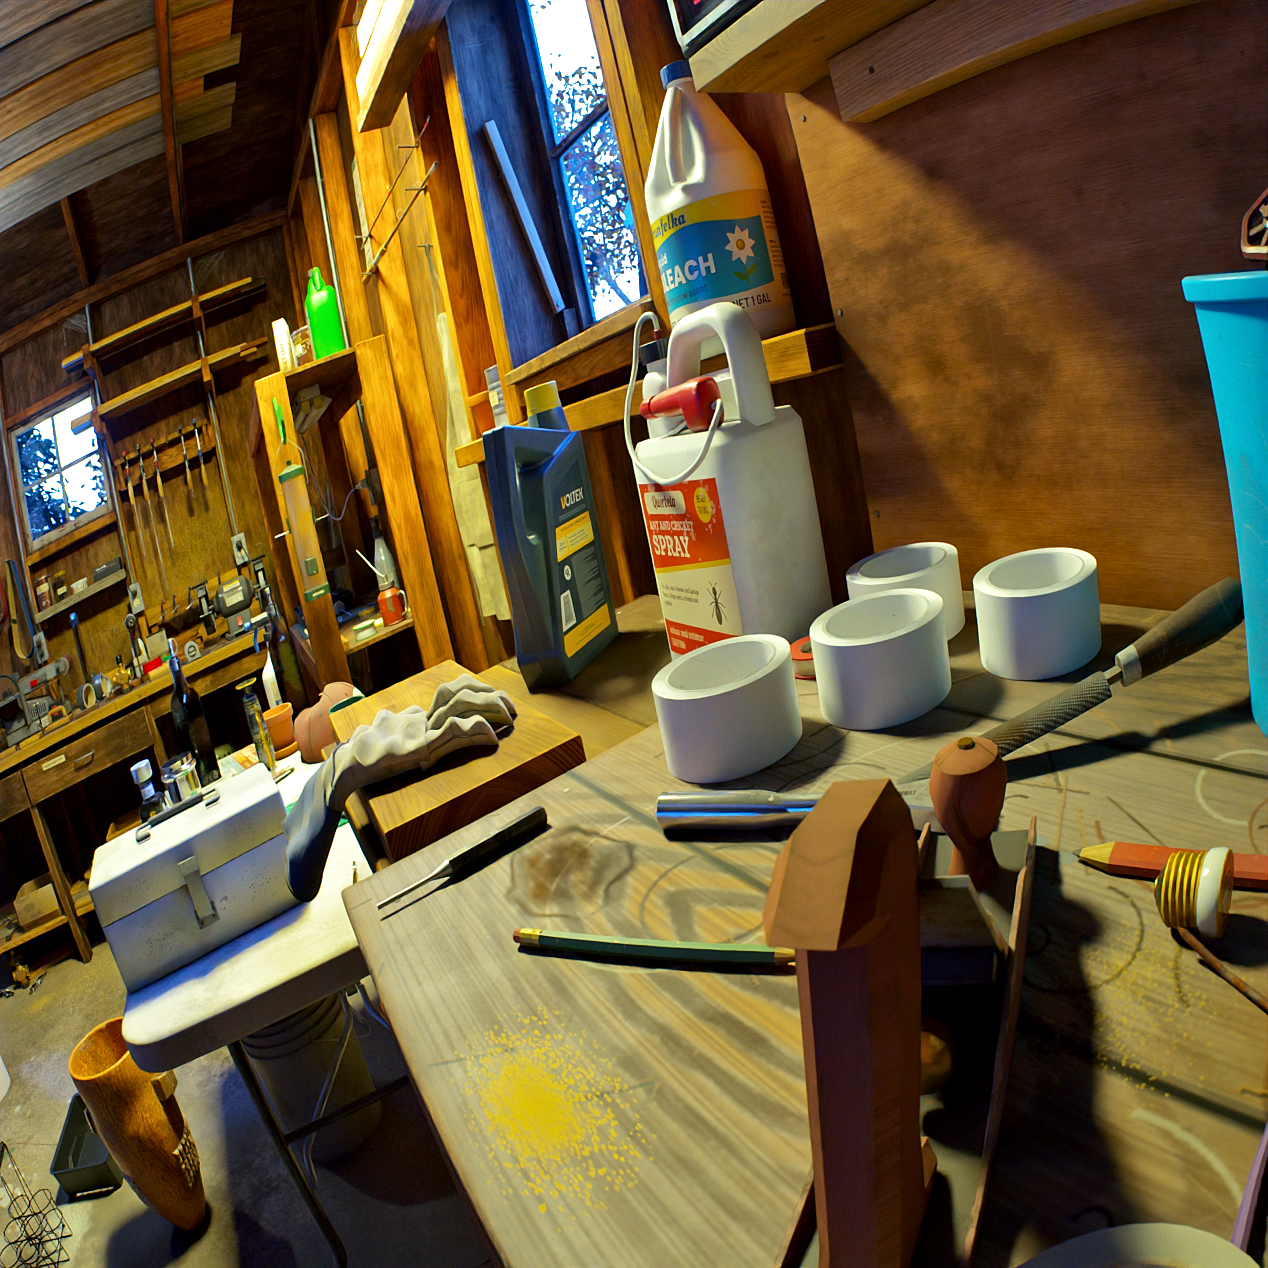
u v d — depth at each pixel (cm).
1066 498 57.8
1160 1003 22.6
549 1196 25.6
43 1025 228.0
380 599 227.7
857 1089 15.9
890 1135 15.9
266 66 280.4
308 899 68.4
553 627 96.0
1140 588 53.1
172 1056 77.9
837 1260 17.0
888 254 67.4
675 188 85.8
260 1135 169.6
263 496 297.5
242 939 96.6
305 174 310.2
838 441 94.1
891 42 54.6
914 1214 17.8
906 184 62.9
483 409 170.6
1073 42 43.5
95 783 331.1
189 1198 134.9
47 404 299.3
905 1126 16.4
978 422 64.1
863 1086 15.8
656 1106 28.6
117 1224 136.1
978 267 59.2
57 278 296.7
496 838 52.1
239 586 323.6
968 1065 24.0
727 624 75.7
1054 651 48.6
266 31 262.6
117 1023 142.0
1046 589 48.5
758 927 37.2
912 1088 17.0
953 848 33.3
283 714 170.6
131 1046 77.0
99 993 248.2
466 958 41.7
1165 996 22.7
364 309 277.2
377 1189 149.7
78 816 325.9
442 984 39.9
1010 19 44.4
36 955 287.8
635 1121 28.2
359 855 113.1
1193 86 36.0
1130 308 47.5
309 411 235.6
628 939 38.1
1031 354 57.1
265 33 263.3
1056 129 47.9
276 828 100.7
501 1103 30.8
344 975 89.6
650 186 87.3
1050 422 57.3
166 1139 131.9
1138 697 42.2
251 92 288.4
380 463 214.5
